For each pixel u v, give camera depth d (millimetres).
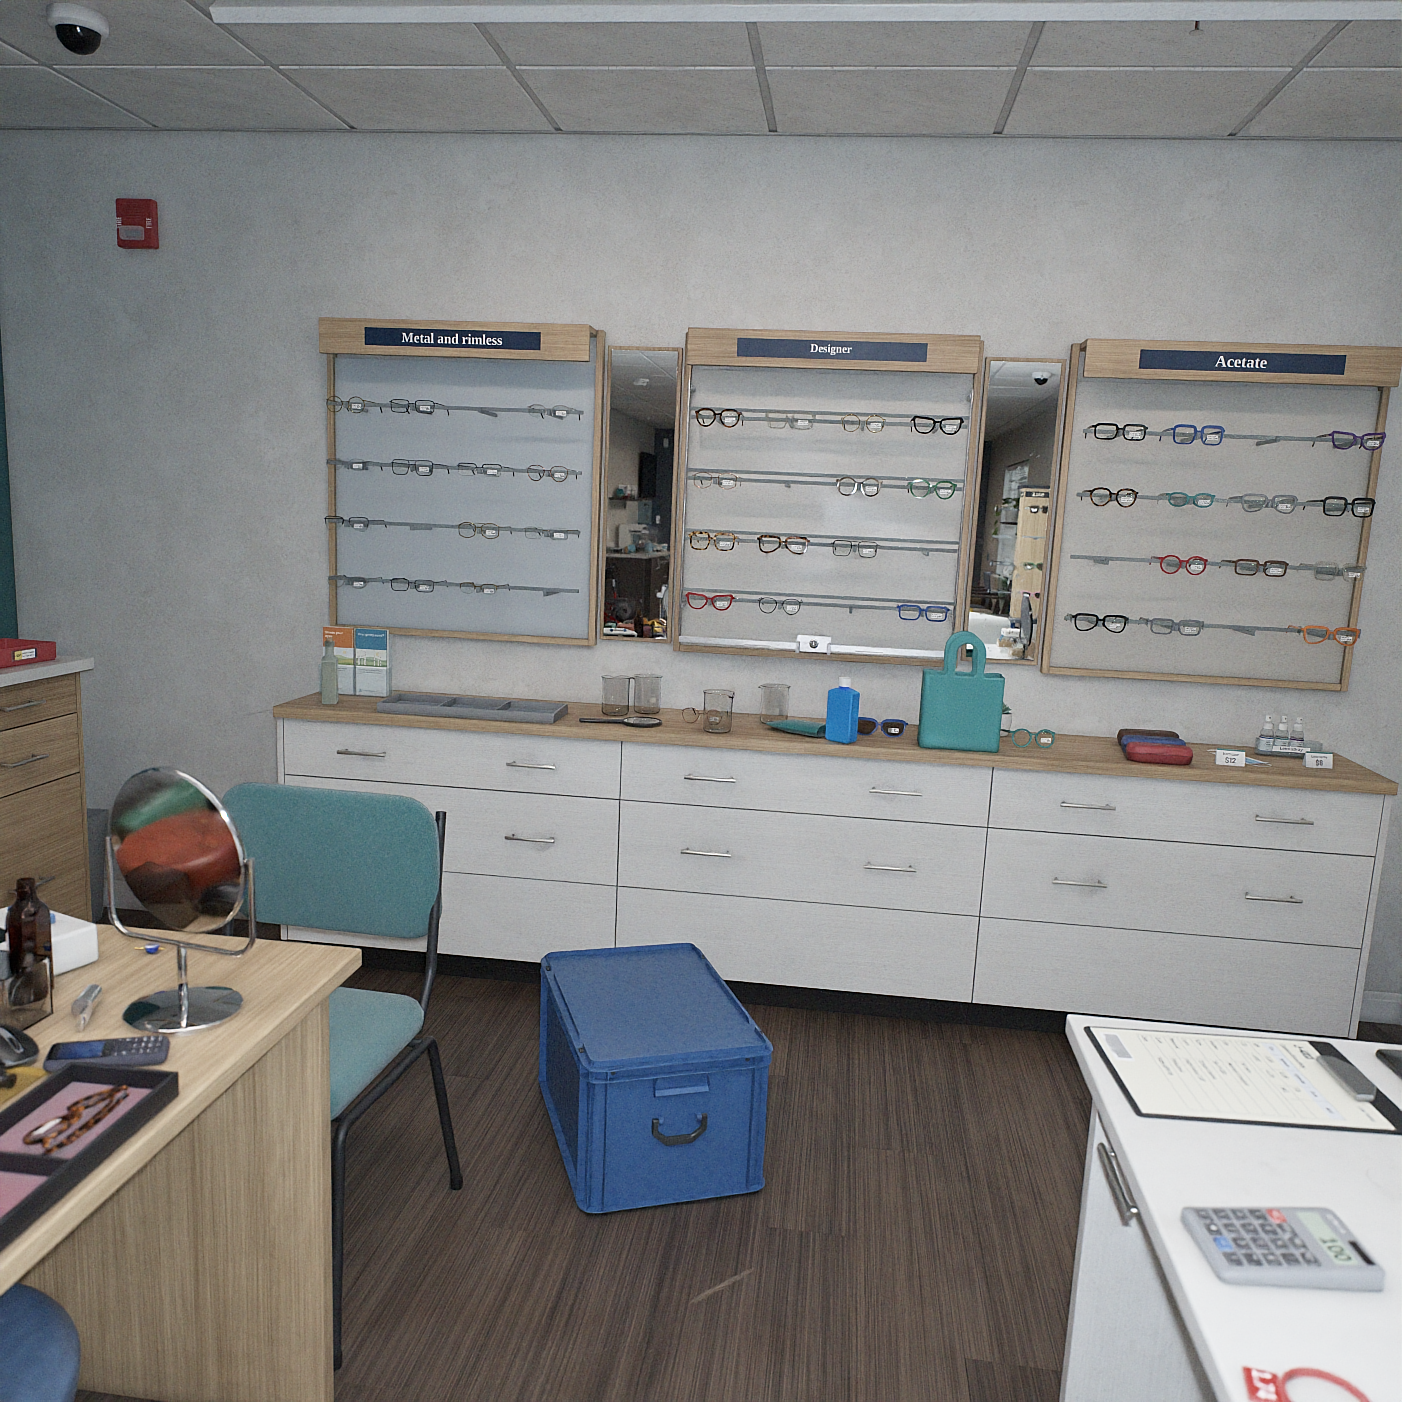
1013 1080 2932
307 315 3443
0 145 3473
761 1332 1990
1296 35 2413
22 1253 987
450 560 3489
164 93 3091
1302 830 2962
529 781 3199
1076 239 3147
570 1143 2469
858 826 3105
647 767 3150
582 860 3218
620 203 3279
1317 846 2964
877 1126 2680
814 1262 2182
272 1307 1726
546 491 3418
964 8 2197
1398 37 2400
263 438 3523
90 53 2620
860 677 3418
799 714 3459
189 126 3364
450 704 3320
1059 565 3271
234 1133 1684
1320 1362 920
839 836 3116
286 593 3596
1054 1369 1934
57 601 3696
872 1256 2208
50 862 3112
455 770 3221
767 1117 2698
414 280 3387
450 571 3494
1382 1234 1093
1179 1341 1556
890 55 2614
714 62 2703
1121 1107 1311
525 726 3153
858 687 3423
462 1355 1904
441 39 2641
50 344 3557
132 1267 1745
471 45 2667
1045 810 3035
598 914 3240
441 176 3328
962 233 3180
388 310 3411
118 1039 1327
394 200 3356
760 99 2929
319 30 2621
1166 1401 1573
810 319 3267
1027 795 3035
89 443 3594
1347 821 2945
